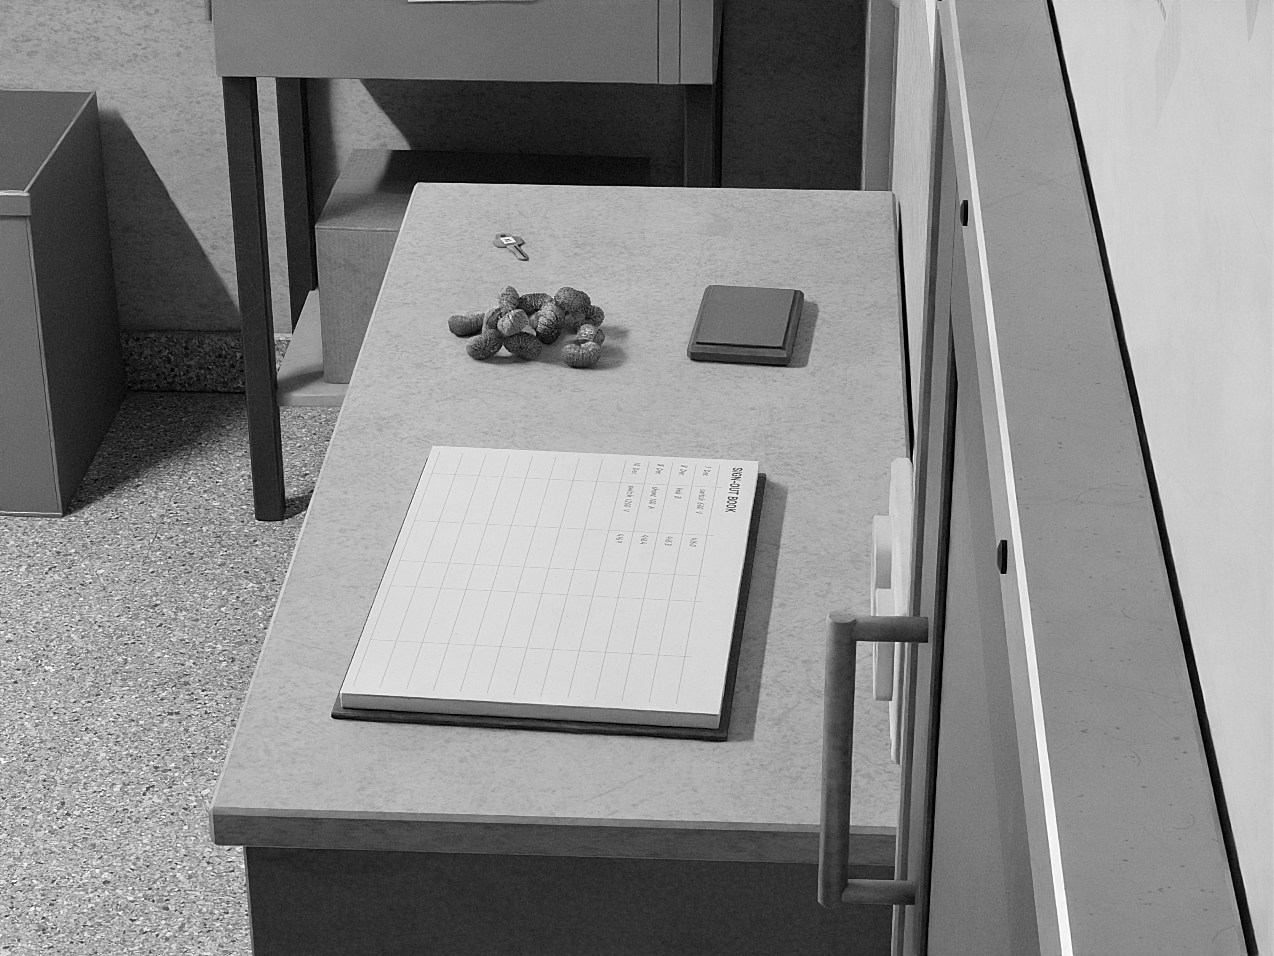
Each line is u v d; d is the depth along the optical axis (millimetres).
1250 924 510
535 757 1566
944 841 1005
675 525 1766
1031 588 609
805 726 1592
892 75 3378
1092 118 815
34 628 3540
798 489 1837
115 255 4037
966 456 867
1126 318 721
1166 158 650
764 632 1681
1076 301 737
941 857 1021
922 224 1866
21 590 3623
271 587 3627
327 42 3431
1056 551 623
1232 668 537
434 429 1913
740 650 1663
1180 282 622
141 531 3757
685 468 1832
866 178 3440
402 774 1552
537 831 1518
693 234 2201
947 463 1004
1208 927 504
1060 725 562
